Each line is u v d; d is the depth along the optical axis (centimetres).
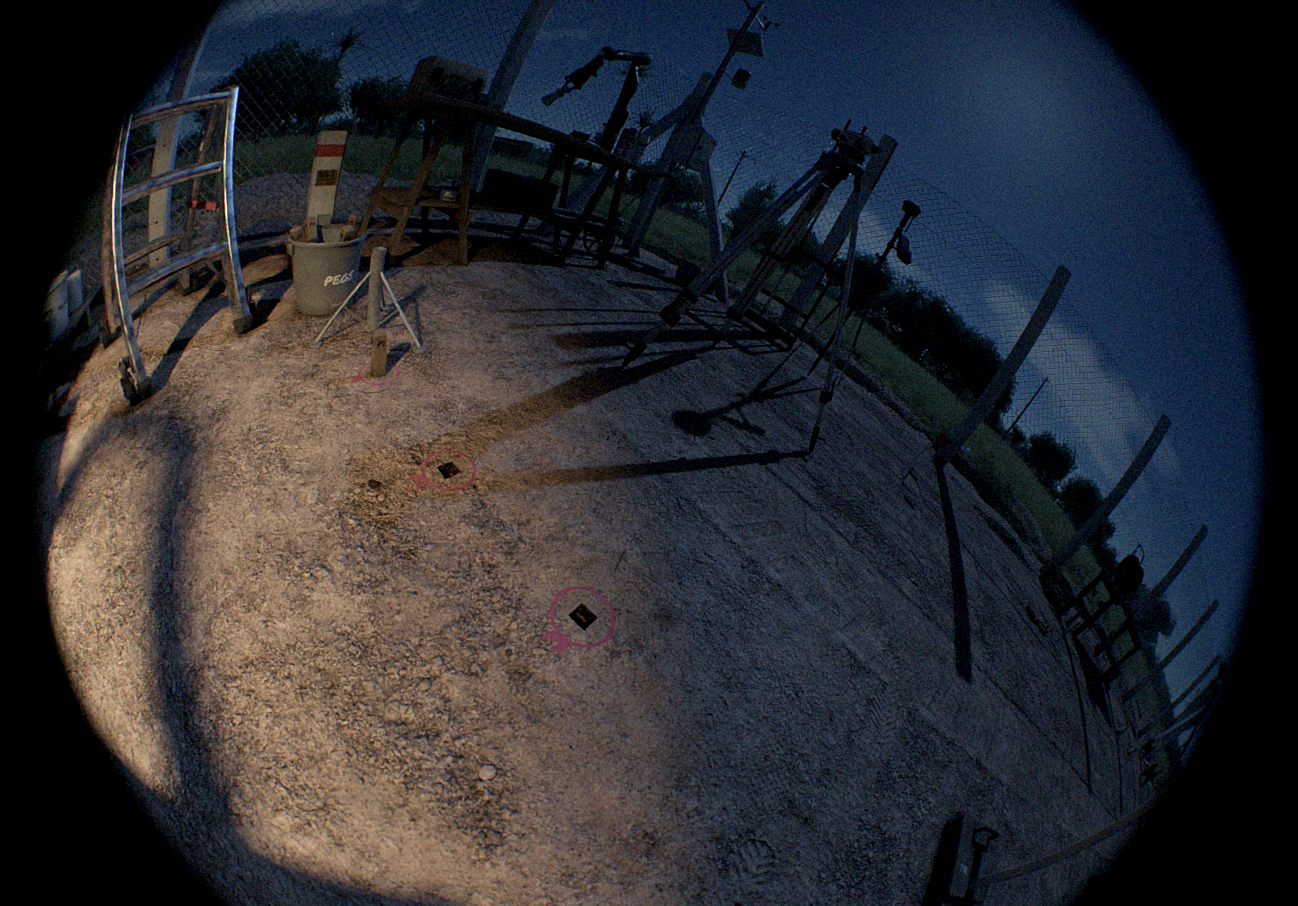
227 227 42.1
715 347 203.6
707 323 239.7
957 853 27.2
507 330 122.0
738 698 56.8
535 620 54.7
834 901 25.7
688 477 100.6
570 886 24.8
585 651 54.1
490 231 227.4
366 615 41.8
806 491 122.8
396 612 44.7
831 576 93.2
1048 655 114.6
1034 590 176.7
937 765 52.3
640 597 66.4
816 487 128.4
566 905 22.2
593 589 63.7
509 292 149.3
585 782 38.0
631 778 40.5
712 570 78.6
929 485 205.3
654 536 79.6
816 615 79.7
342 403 67.0
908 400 428.0
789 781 45.8
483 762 34.9
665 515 85.9
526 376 105.3
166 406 35.3
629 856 30.7
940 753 55.4
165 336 42.1
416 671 40.1
